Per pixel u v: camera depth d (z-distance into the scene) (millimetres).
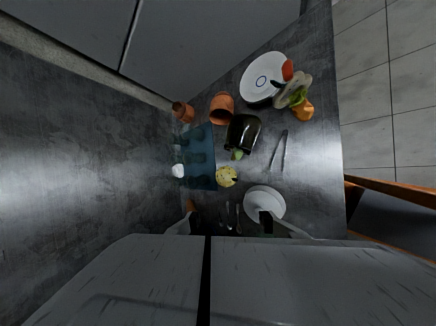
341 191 205
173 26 255
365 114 645
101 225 315
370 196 518
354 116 672
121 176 362
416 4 527
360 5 626
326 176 216
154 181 454
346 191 626
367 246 56
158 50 302
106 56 305
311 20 212
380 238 509
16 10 209
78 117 293
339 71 695
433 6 503
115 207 344
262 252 60
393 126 591
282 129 257
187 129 484
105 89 343
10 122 218
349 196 616
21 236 219
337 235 213
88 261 290
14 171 218
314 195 230
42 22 228
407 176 577
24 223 223
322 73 208
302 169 239
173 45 294
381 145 619
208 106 396
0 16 221
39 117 245
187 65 354
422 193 256
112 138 349
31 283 224
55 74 266
